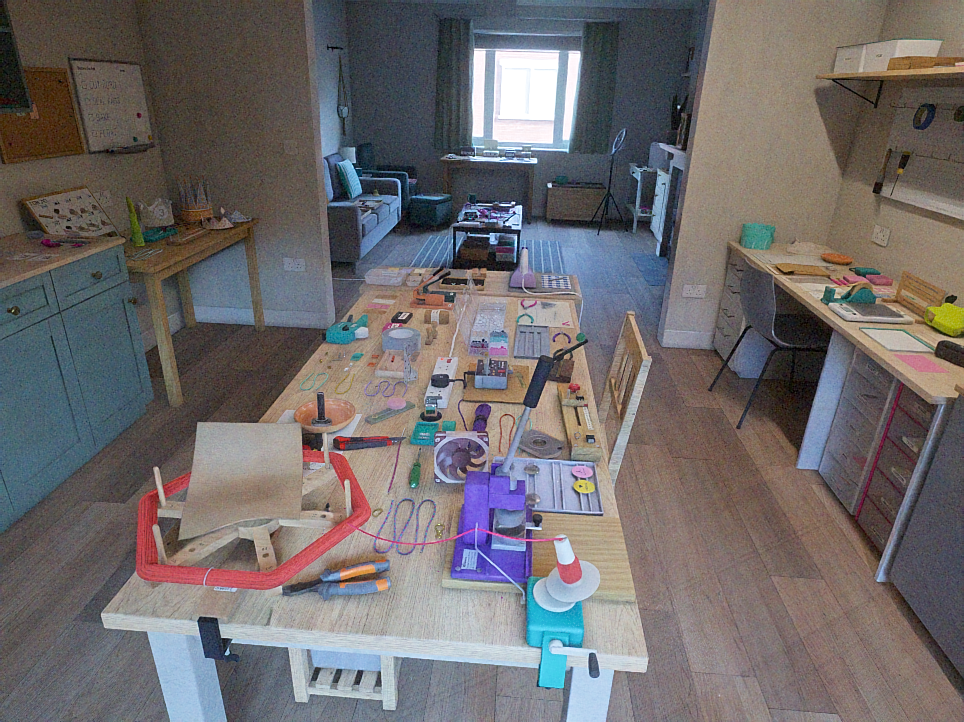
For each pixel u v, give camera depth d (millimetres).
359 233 5328
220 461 1252
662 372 3755
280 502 1164
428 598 1060
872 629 1973
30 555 2169
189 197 3728
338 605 1040
